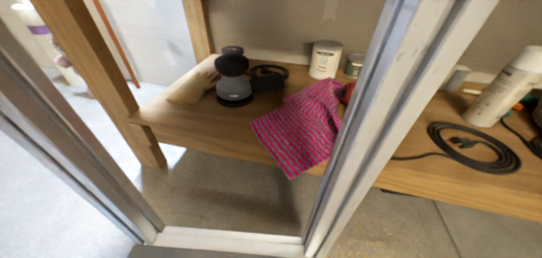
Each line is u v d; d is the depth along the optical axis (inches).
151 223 15.16
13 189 25.02
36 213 22.76
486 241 21.73
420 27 4.30
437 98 25.56
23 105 7.07
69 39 16.61
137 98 42.05
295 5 30.16
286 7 30.61
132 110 21.47
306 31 32.11
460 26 4.24
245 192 25.24
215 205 23.79
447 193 17.90
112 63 18.55
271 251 15.03
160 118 20.73
